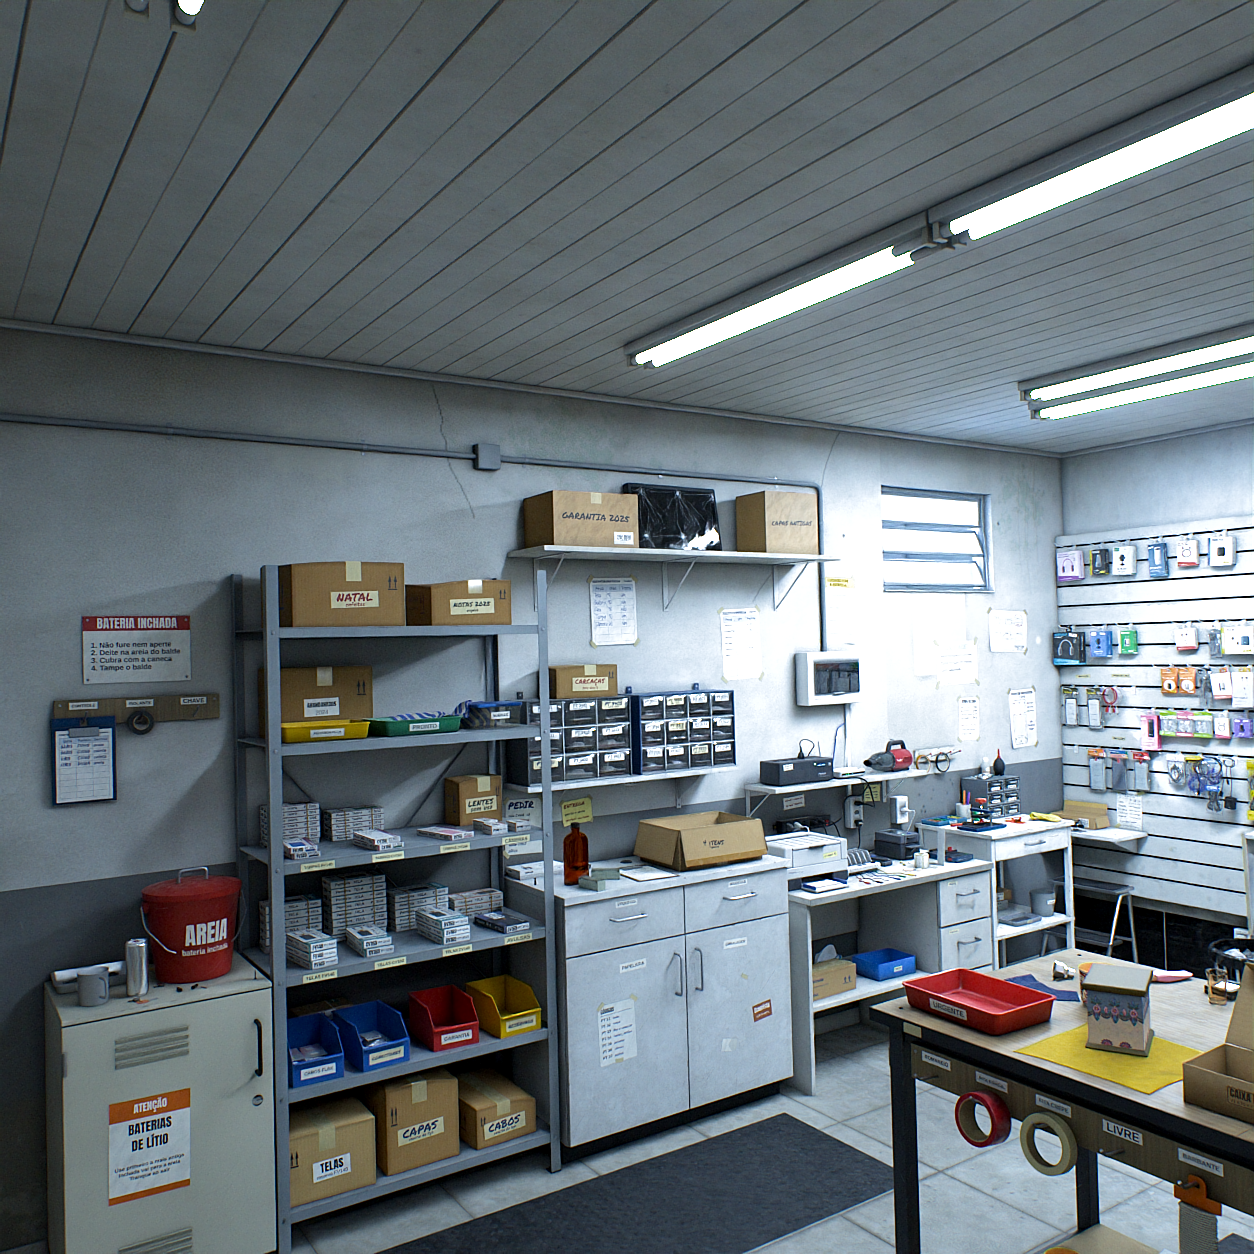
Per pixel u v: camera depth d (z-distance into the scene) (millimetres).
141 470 3292
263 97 1904
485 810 3748
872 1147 3666
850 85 1915
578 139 2091
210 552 3396
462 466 3884
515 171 2224
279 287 2885
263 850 3334
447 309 3108
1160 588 5304
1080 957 2746
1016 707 5566
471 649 3882
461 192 2318
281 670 3371
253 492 3475
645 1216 3252
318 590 3222
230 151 2104
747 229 2567
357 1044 3257
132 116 1958
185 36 1711
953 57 1832
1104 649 5493
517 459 3982
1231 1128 1778
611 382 4010
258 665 3467
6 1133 3045
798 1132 3786
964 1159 3565
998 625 5506
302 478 3563
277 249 2630
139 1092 2853
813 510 4508
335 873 3585
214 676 3392
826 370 3916
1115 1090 1938
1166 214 2540
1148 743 5321
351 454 3658
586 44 1763
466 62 1808
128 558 3265
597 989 3615
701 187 2326
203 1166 2935
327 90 1886
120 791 3233
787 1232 3149
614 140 2099
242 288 2887
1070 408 4377
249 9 1644
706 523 4387
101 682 3209
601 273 2843
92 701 3183
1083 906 5753
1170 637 5265
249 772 3442
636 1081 3690
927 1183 3414
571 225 2515
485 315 3174
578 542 3853
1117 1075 2001
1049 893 5155
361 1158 3218
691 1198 3351
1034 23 1737
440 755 3803
